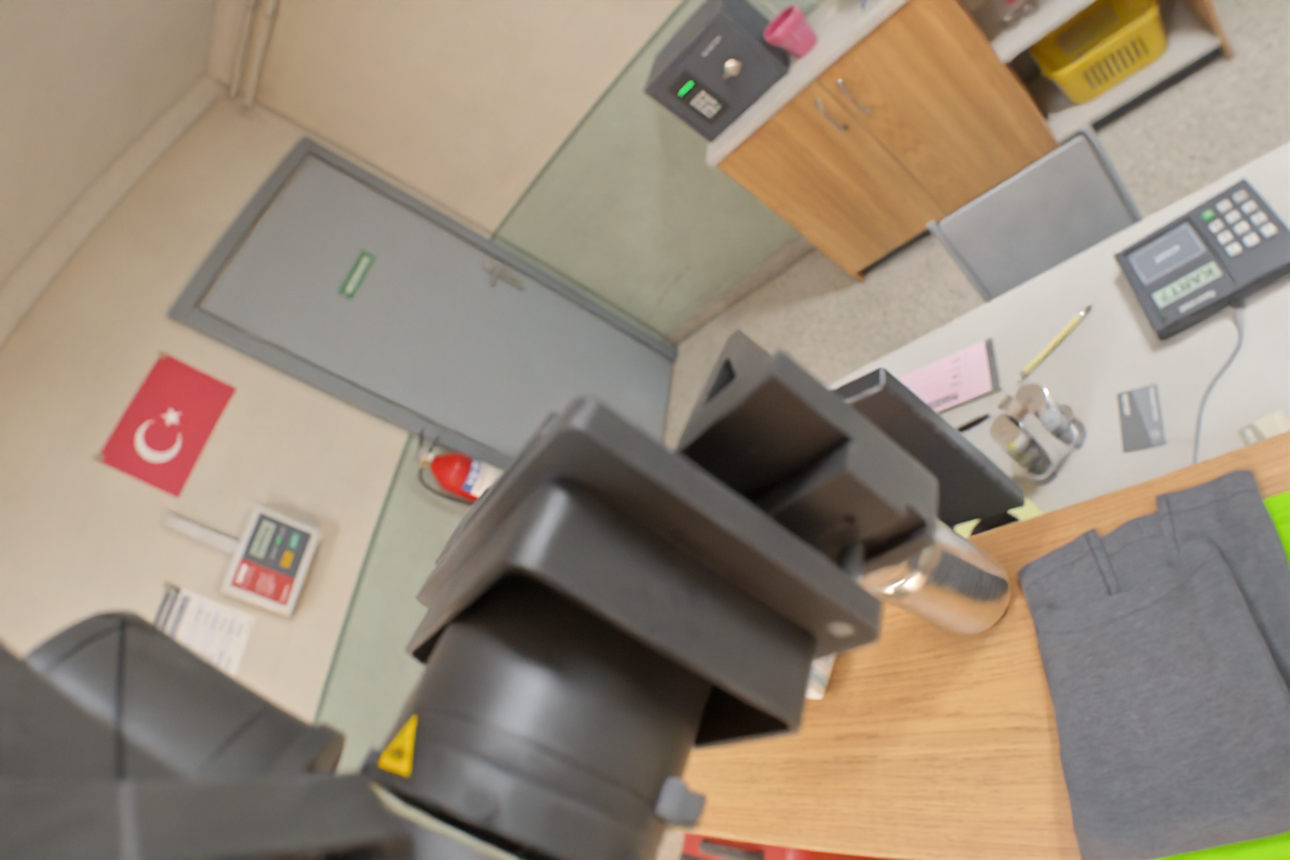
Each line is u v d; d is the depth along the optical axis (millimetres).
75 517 1545
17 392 1524
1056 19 1388
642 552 102
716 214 2708
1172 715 318
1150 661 345
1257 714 271
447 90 2311
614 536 101
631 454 96
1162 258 658
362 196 2571
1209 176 1295
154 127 1990
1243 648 292
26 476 1482
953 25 1463
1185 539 366
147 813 55
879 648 559
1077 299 779
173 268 1969
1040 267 970
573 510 99
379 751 101
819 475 112
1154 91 1497
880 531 118
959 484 625
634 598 97
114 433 1691
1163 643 343
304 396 2152
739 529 100
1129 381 674
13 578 1380
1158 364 647
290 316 2198
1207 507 361
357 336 2350
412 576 2182
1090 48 1666
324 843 63
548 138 2475
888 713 519
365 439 2249
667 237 2864
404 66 2224
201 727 79
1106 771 334
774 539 103
